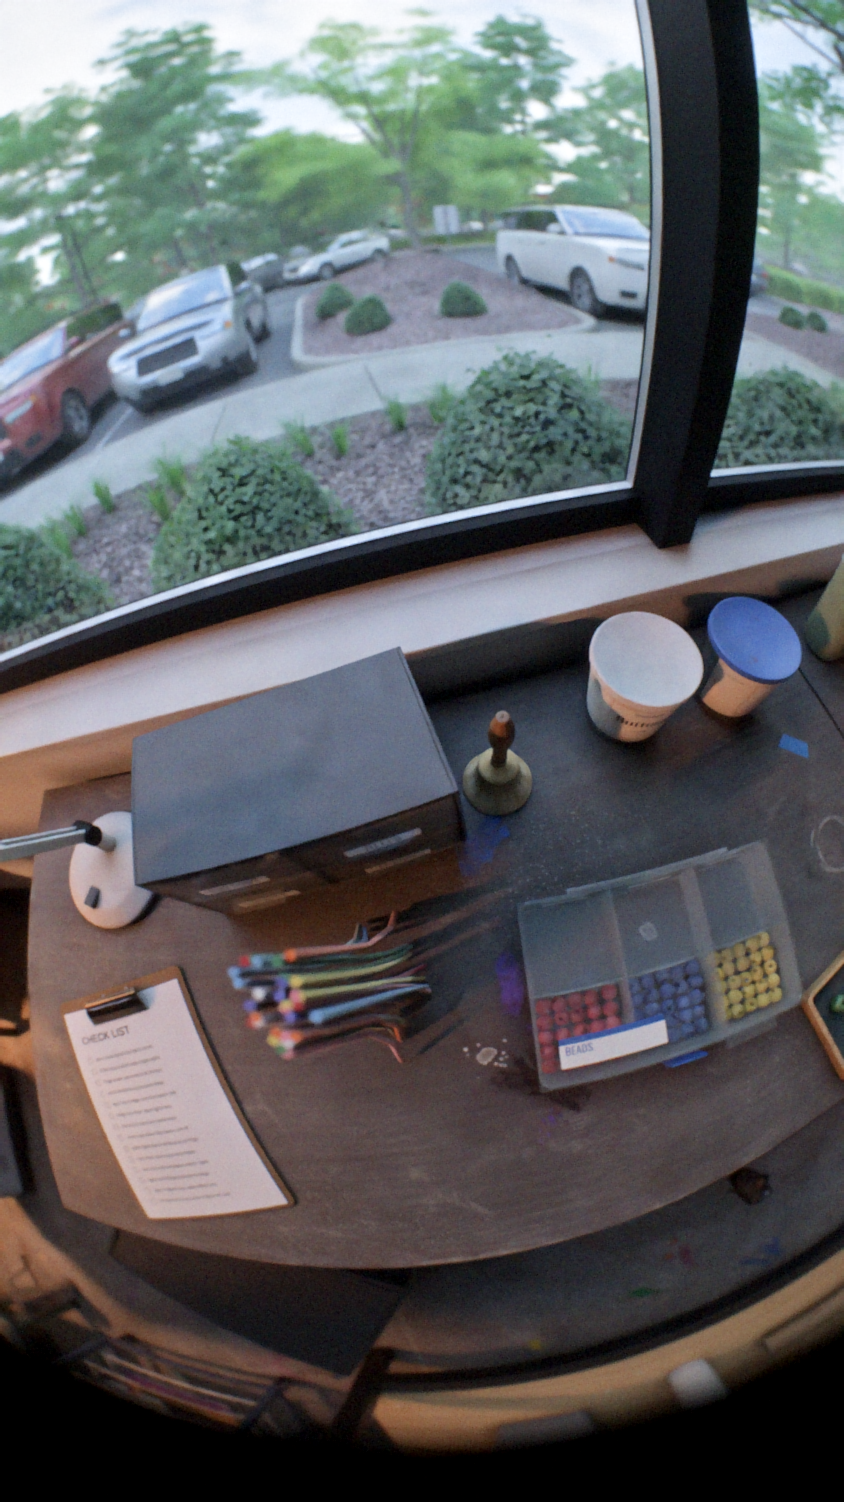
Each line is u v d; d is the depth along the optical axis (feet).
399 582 1.983
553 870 1.448
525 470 5.061
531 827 1.559
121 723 1.691
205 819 1.154
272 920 1.437
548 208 16.654
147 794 1.218
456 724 1.869
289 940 1.387
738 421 5.716
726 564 1.824
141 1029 1.134
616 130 49.410
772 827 1.363
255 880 1.198
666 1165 0.677
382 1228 0.652
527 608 1.799
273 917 1.444
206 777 1.239
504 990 1.211
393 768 1.198
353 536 1.969
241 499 4.979
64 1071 0.964
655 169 0.854
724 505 2.066
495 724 1.291
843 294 26.309
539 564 1.949
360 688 1.374
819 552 1.849
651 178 0.906
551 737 1.773
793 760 1.504
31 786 1.992
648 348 1.450
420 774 1.178
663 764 1.621
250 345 16.267
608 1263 1.111
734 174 0.648
